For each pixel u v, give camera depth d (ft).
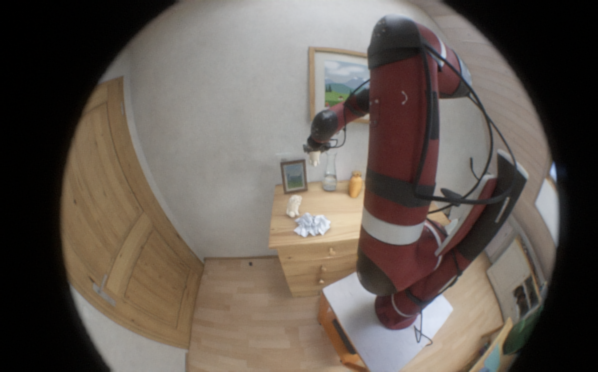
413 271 0.747
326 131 1.483
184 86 1.502
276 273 4.821
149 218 2.407
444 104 2.054
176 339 2.203
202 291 4.110
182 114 1.883
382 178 0.541
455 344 2.164
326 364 2.748
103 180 0.859
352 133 2.723
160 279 2.486
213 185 3.130
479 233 0.521
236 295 4.171
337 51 1.539
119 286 1.080
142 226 2.142
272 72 1.795
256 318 3.689
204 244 4.504
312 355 2.956
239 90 1.914
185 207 3.395
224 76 1.652
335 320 2.841
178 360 1.858
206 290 4.161
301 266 2.741
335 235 2.246
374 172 0.572
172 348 1.921
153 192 2.619
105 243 0.934
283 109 2.302
